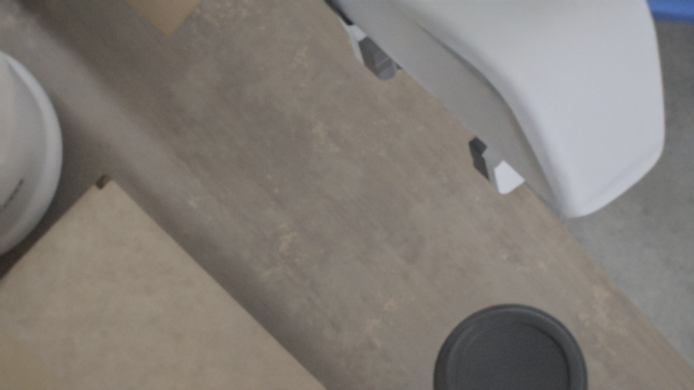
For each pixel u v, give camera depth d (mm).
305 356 869
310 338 871
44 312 734
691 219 1750
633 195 1755
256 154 887
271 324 872
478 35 501
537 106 500
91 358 730
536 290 875
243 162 886
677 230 1749
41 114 854
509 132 541
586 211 536
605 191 536
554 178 523
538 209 882
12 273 741
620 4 505
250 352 730
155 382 728
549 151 512
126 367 729
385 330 871
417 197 883
